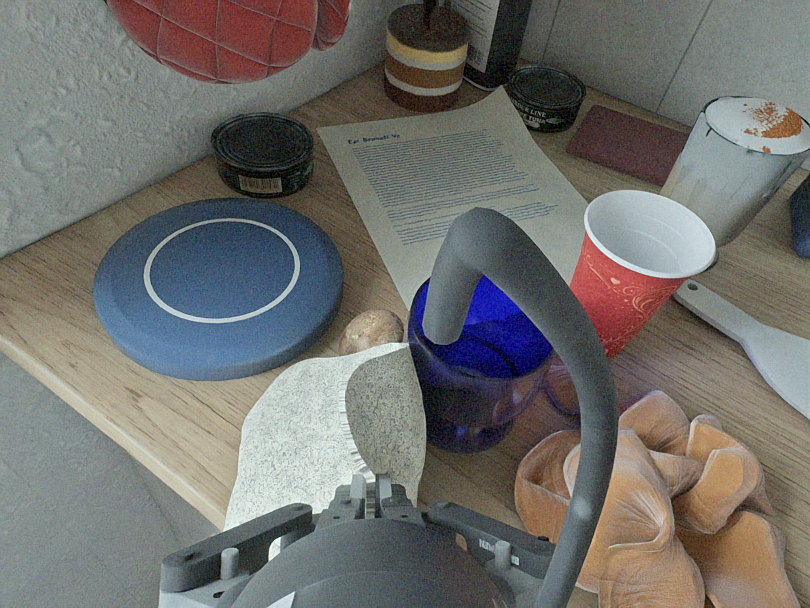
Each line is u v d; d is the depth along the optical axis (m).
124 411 0.361
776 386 0.422
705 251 0.362
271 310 0.397
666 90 0.652
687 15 0.601
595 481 0.084
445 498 0.346
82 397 0.365
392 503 0.228
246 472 0.317
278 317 0.394
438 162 0.568
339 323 0.423
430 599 0.108
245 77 0.406
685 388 0.420
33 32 0.379
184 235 0.434
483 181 0.556
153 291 0.396
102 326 0.400
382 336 0.377
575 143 0.600
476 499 0.348
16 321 0.396
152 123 0.476
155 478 0.652
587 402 0.071
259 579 0.133
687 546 0.338
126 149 0.469
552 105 0.604
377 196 0.523
